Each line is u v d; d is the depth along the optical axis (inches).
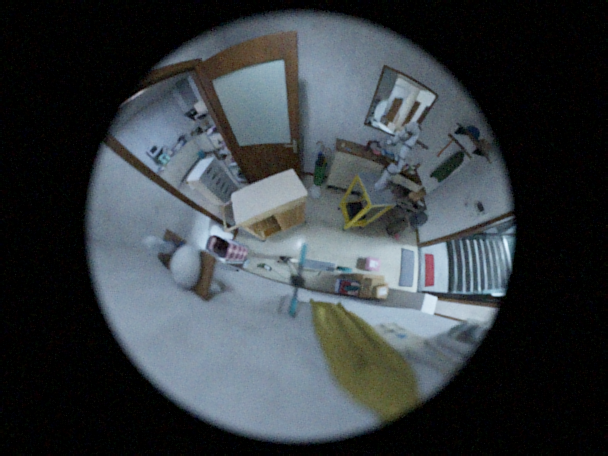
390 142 27.02
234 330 11.59
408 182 42.37
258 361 7.35
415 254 60.33
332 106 34.06
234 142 41.71
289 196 38.46
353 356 7.60
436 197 46.24
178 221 27.40
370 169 49.65
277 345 11.34
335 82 22.95
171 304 8.68
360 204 61.10
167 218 22.62
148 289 7.16
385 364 4.84
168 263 17.39
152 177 14.15
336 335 12.51
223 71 11.10
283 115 30.25
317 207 74.84
